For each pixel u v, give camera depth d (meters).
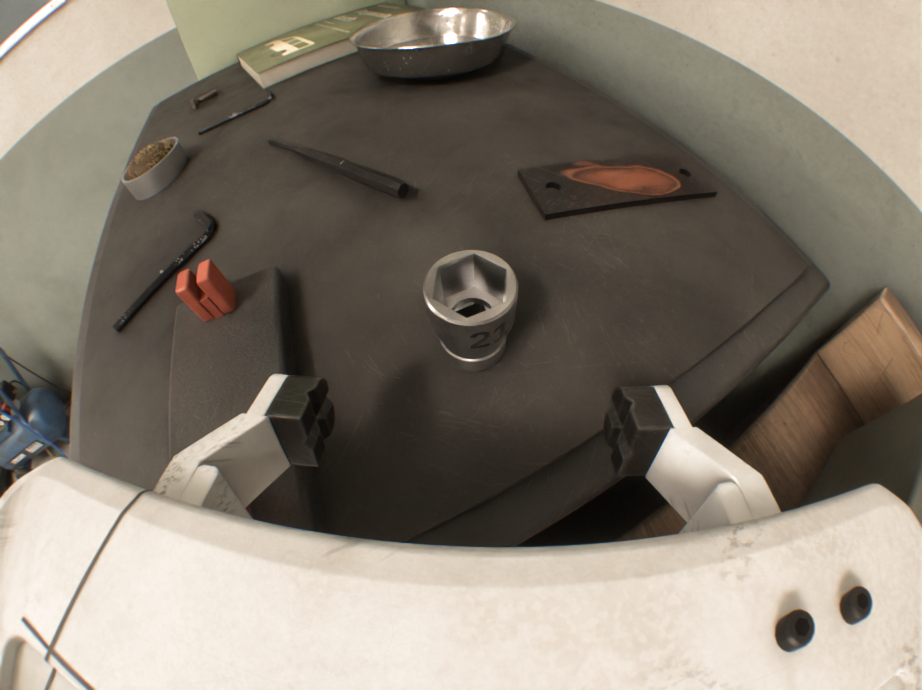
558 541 0.415
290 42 0.350
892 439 0.096
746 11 0.135
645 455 0.081
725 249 0.170
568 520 0.607
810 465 0.153
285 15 0.442
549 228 0.179
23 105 0.410
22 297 0.756
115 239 0.211
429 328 0.154
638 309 0.153
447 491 0.121
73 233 0.782
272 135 0.253
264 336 0.140
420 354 0.148
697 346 0.143
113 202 0.250
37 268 0.748
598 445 0.130
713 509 0.059
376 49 0.237
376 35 0.297
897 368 0.125
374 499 0.121
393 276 0.168
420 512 0.118
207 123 0.292
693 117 0.226
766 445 0.163
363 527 0.116
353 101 0.269
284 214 0.198
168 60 0.632
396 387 0.141
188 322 0.146
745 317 0.148
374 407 0.138
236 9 0.389
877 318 0.133
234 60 0.459
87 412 0.139
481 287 0.135
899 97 0.078
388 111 0.253
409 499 0.120
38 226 0.671
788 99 0.148
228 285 0.144
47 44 0.353
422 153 0.218
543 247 0.173
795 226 0.189
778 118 0.163
